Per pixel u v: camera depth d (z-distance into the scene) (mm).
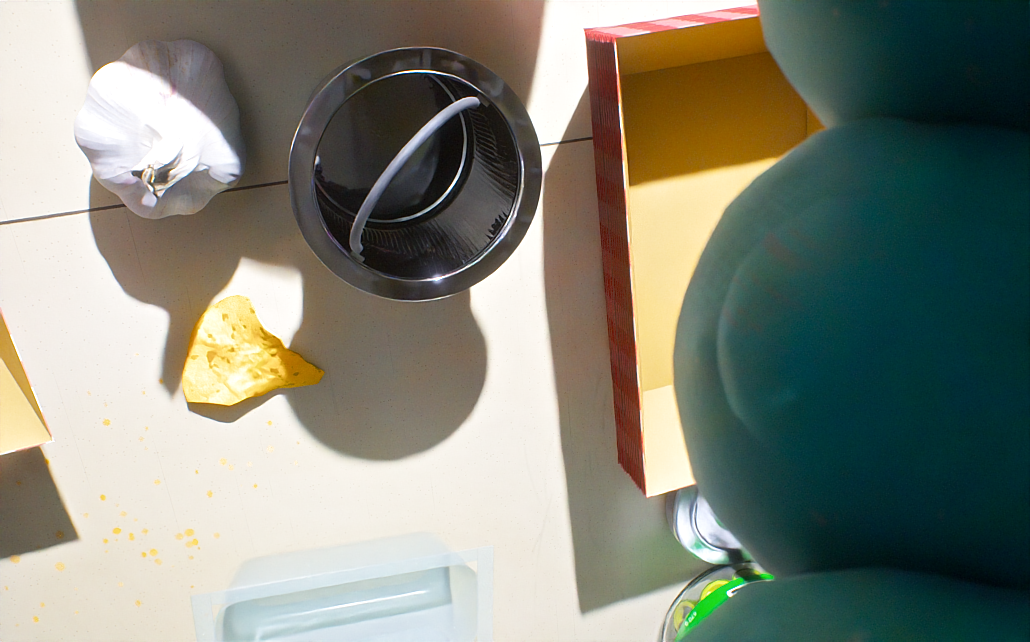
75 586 394
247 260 365
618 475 463
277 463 402
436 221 370
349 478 416
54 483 374
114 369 365
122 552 395
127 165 299
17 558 381
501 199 331
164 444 383
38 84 320
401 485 426
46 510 378
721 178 385
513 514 452
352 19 344
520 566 465
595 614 493
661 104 364
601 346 432
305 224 297
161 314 363
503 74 370
